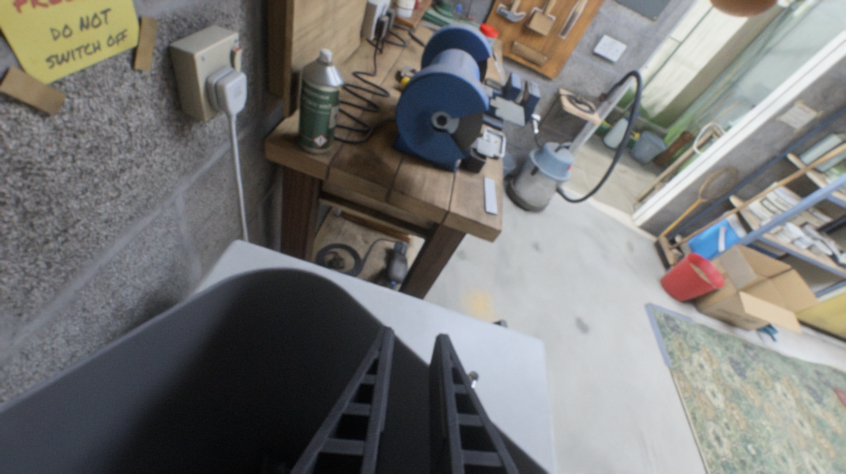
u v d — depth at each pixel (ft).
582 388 5.210
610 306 6.677
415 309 1.777
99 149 1.064
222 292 0.542
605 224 8.653
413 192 2.222
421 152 2.130
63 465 0.473
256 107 1.956
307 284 0.612
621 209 9.518
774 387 6.859
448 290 5.492
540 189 7.238
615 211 9.300
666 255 8.263
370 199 2.767
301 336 0.713
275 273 0.582
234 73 1.358
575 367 5.418
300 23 1.684
